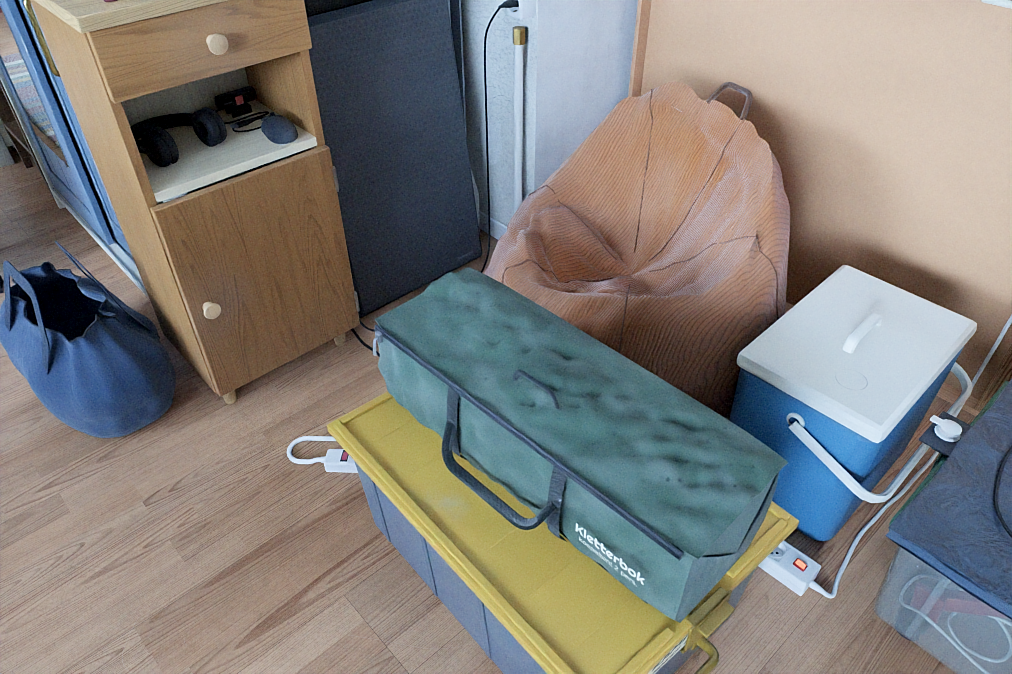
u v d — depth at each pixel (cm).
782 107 171.8
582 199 174.6
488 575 100.8
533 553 103.4
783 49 165.4
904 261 166.6
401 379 113.1
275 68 146.7
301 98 144.1
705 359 143.4
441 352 109.0
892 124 155.2
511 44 178.4
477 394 102.0
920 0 141.2
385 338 111.9
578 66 185.4
